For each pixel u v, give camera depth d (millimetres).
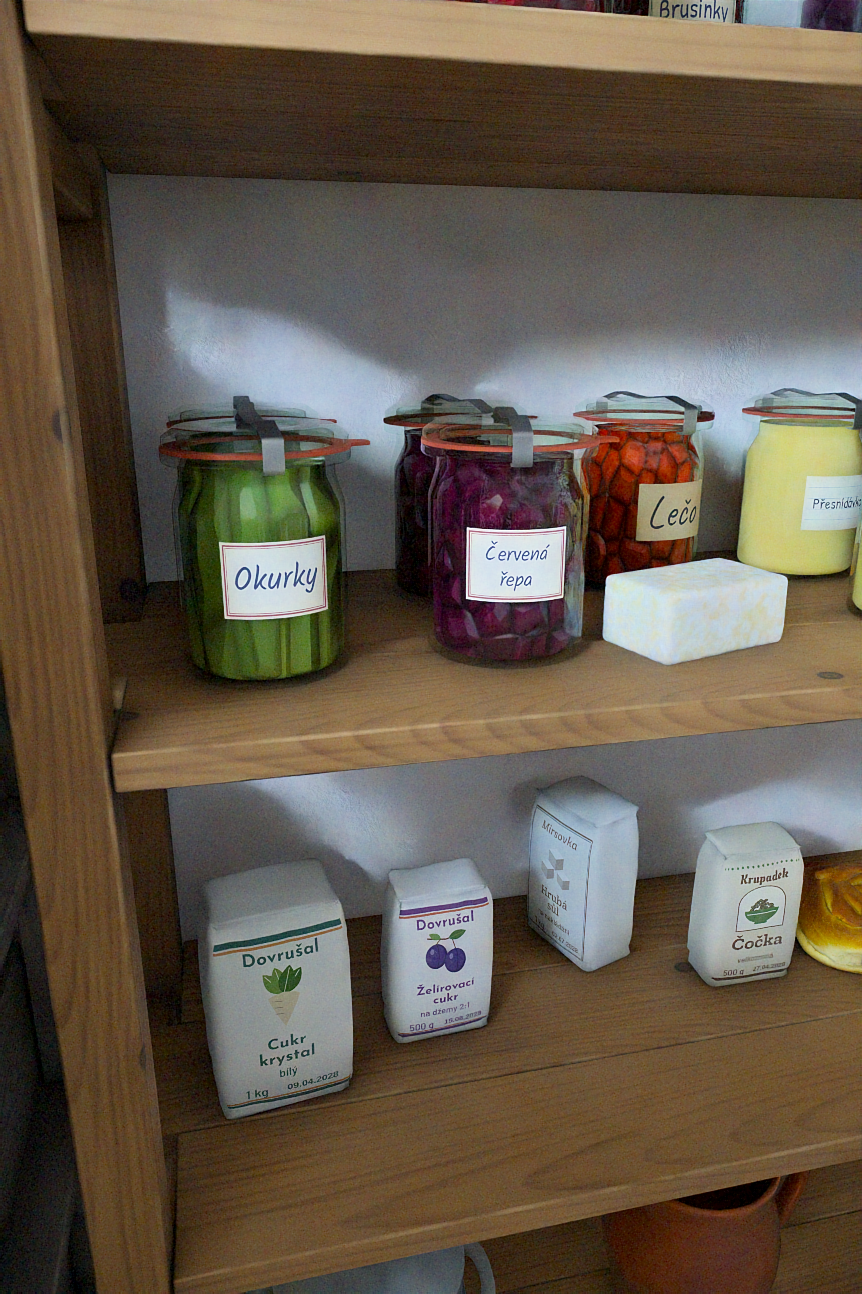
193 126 516
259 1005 641
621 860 799
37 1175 743
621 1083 702
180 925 868
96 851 462
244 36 372
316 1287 759
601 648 599
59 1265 673
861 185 723
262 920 632
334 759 476
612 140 554
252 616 508
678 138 548
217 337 722
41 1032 818
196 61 392
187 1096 690
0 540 408
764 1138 654
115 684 553
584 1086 699
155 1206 535
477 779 892
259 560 499
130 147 574
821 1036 748
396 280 739
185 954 847
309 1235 583
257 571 501
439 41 388
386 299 742
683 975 819
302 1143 650
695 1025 760
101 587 714
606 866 791
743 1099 687
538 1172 627
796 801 988
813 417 710
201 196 691
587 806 800
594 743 508
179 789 827
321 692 526
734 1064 720
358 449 773
